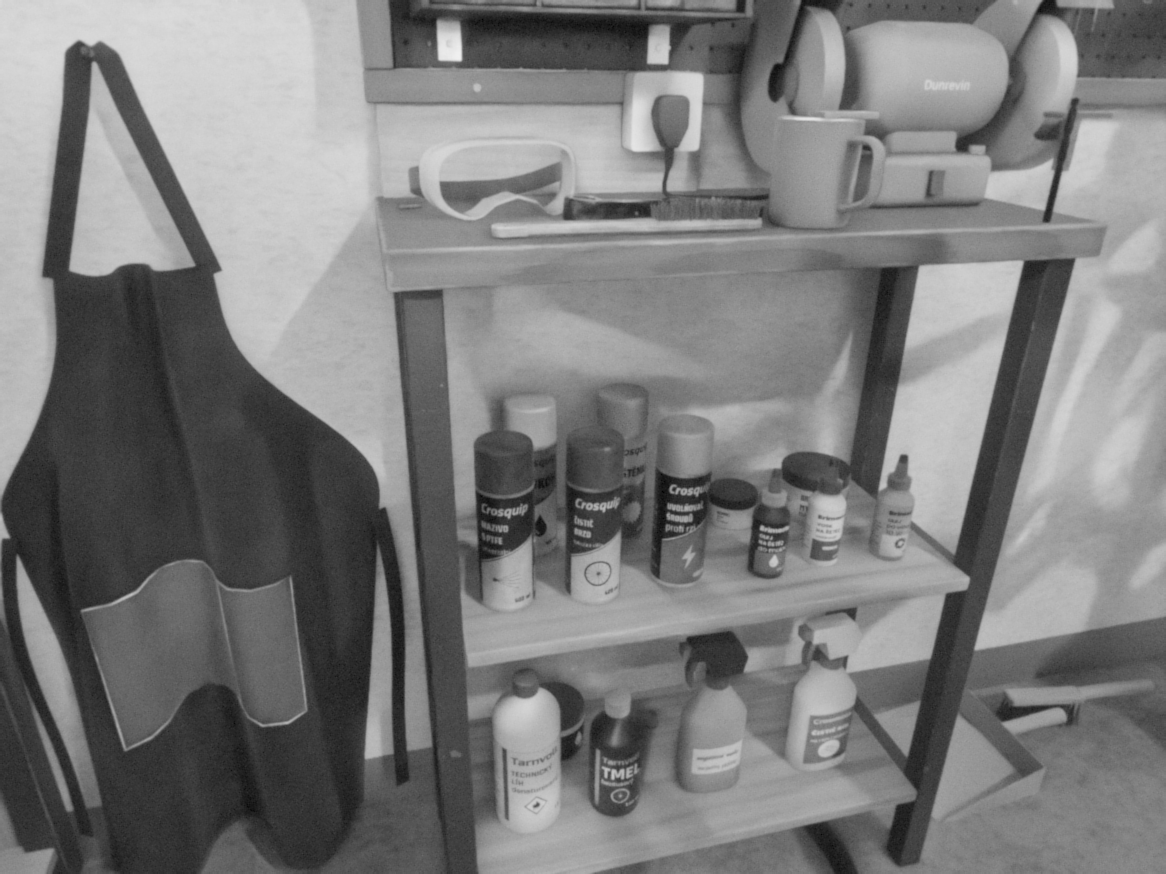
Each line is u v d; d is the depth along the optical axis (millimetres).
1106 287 1265
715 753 1115
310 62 876
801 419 1222
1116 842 1268
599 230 725
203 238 890
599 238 719
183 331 904
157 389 970
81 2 806
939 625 1076
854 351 1197
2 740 1048
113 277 875
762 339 1150
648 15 774
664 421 931
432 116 901
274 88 877
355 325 1000
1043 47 892
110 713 1008
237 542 983
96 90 838
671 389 1146
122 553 974
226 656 1095
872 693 1508
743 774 1178
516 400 984
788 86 872
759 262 747
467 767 928
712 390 1163
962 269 1186
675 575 971
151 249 910
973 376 1270
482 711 1295
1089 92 1082
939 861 1234
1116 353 1324
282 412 997
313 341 995
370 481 1076
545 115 930
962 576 1008
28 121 834
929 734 1119
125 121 823
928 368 1243
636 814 1113
